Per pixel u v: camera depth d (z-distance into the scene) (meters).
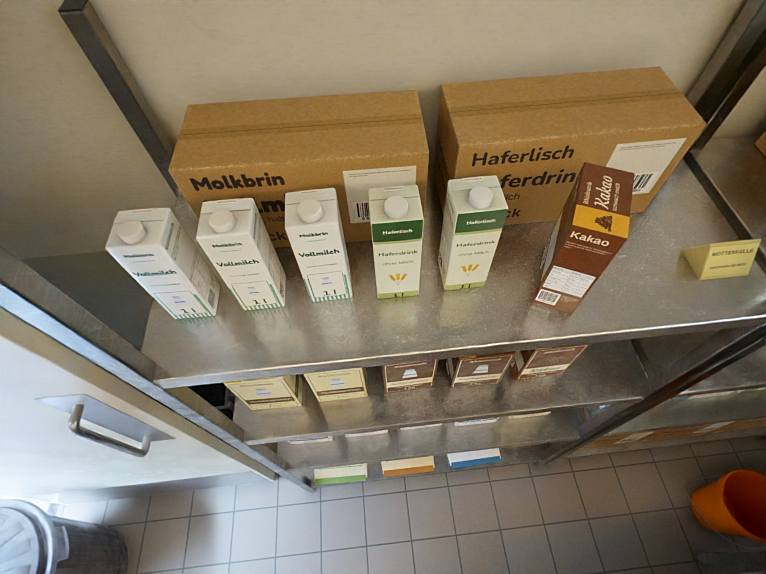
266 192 0.664
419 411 1.055
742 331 0.753
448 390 1.083
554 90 0.699
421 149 0.627
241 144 0.642
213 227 0.542
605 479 1.928
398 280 0.673
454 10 0.659
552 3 0.665
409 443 1.437
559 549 1.785
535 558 1.770
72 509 1.908
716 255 0.706
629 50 0.745
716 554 1.641
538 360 0.983
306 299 0.724
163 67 0.686
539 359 0.978
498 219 0.578
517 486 1.920
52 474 1.379
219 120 0.675
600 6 0.677
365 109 0.683
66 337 0.505
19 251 1.018
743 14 0.692
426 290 0.729
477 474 1.951
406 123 0.661
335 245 0.595
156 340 0.688
